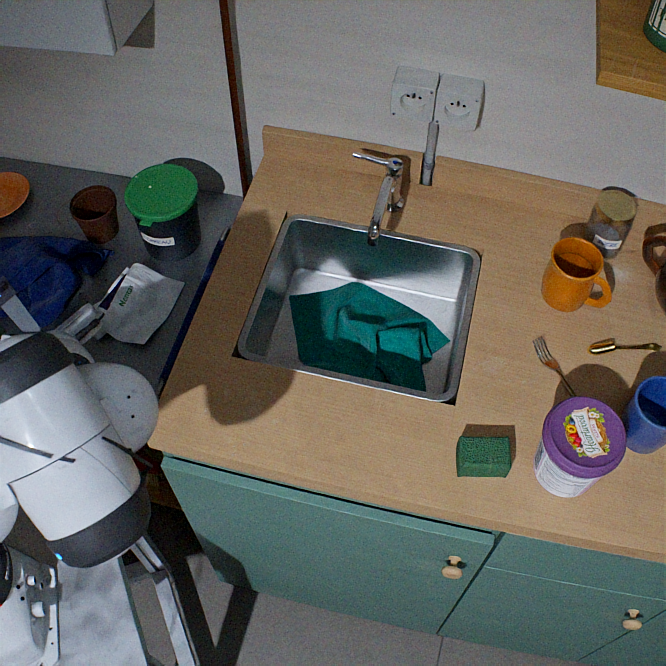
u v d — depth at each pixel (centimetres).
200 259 141.3
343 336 131.3
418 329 127.6
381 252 130.3
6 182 151.8
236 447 105.3
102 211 145.7
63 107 140.8
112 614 106.7
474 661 171.8
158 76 128.8
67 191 151.3
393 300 135.7
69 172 154.4
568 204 127.3
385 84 119.0
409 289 136.8
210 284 120.7
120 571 110.4
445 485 102.3
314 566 140.4
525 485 102.2
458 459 101.1
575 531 98.4
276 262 124.2
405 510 103.9
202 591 181.3
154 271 137.6
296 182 132.9
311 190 131.9
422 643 174.5
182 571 184.0
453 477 102.9
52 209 148.6
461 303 135.0
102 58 127.9
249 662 171.8
